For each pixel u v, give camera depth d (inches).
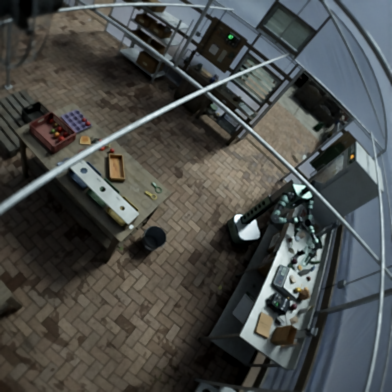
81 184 88.46
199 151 178.00
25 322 79.86
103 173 95.41
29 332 78.58
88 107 151.21
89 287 100.08
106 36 205.37
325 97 317.89
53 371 75.05
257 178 193.15
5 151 109.93
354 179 120.78
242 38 156.18
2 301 57.37
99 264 107.48
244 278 128.35
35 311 84.02
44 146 88.41
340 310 90.09
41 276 92.34
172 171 156.40
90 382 79.30
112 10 191.09
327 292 103.34
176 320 110.08
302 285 109.26
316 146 282.93
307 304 104.68
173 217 139.38
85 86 159.55
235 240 143.91
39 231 101.16
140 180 102.01
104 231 107.03
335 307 92.15
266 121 251.61
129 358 91.71
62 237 105.28
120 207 91.50
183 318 112.20
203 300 121.63
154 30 166.94
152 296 111.16
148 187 102.11
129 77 186.56
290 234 123.27
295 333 83.85
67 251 103.41
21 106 127.11
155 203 99.74
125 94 173.93
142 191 99.76
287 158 232.29
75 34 186.94
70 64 164.30
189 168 164.73
